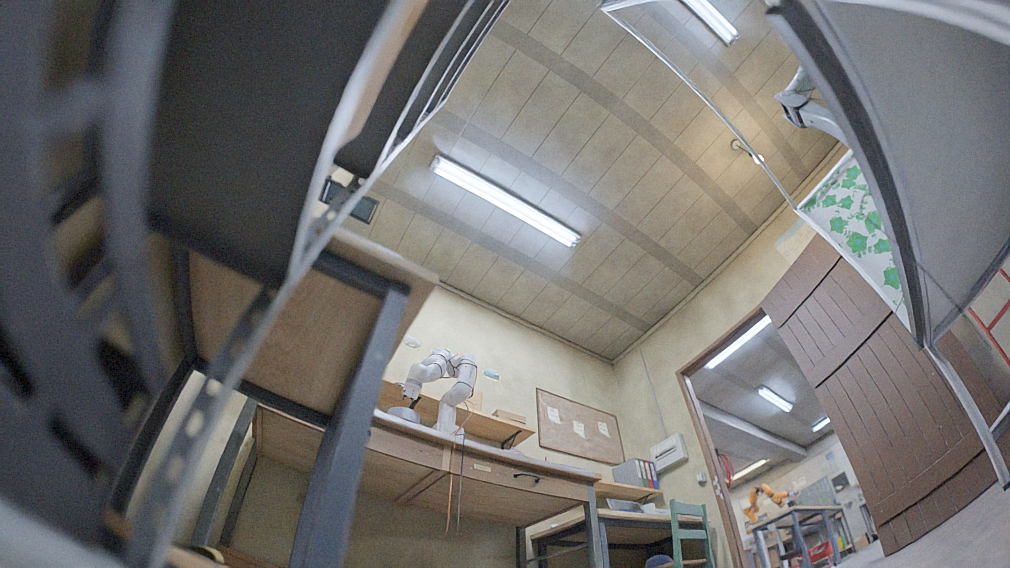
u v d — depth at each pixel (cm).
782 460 643.2
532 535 195.1
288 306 71.4
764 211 265.9
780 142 224.5
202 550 45.7
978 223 47.7
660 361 324.8
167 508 18.5
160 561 14.5
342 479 38.2
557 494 150.7
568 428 278.5
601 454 278.1
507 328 323.6
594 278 313.7
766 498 633.1
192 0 18.1
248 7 20.6
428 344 259.4
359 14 23.2
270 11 21.4
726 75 196.7
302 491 145.3
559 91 212.9
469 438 224.8
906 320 90.6
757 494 378.2
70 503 8.2
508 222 277.8
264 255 39.1
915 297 63.3
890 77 33.2
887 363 135.4
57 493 7.1
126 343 50.8
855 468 135.5
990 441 42.3
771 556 508.3
